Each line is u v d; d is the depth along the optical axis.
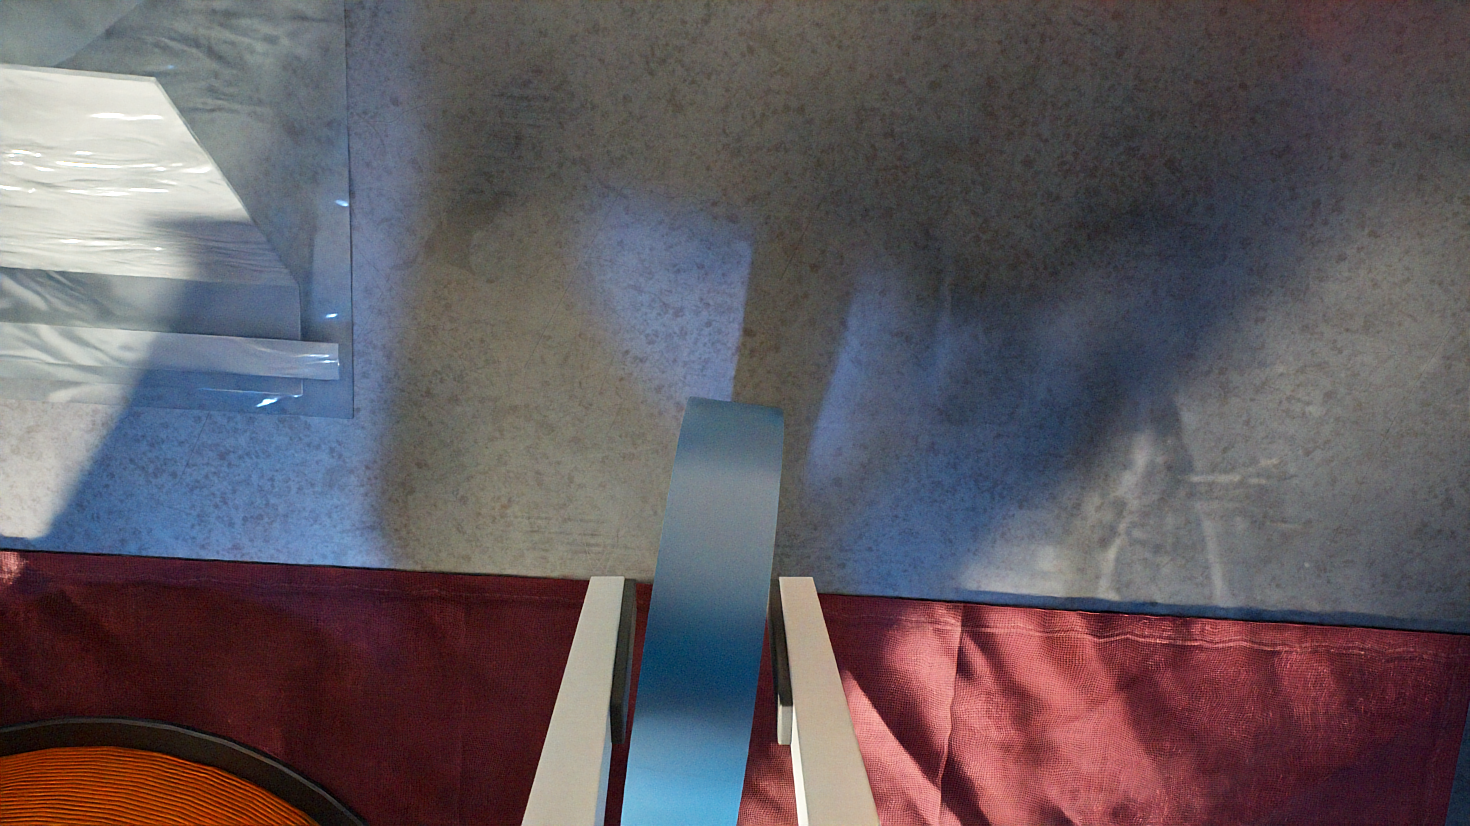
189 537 0.308
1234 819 0.329
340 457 0.303
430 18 0.276
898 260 0.290
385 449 0.302
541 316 0.293
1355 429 0.301
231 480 0.304
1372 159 0.284
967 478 0.305
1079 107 0.281
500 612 0.313
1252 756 0.324
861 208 0.287
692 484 0.175
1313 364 0.297
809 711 0.157
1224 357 0.296
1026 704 0.320
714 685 0.164
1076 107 0.281
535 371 0.297
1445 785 0.325
